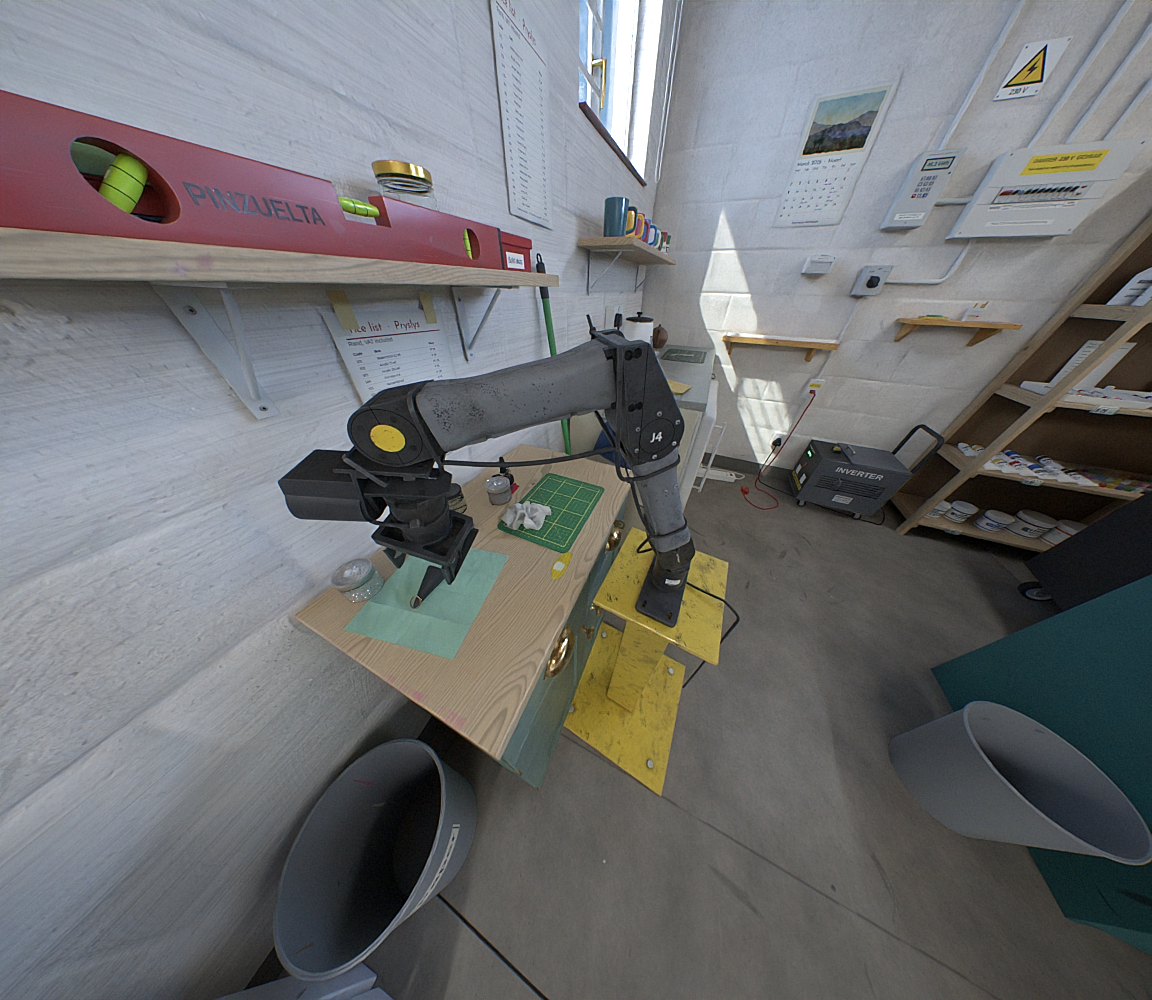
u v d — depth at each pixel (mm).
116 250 151
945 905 666
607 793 803
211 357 290
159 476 285
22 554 233
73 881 302
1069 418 1371
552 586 467
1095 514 1518
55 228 143
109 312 240
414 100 400
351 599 429
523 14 515
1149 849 546
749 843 735
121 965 357
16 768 255
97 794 301
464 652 381
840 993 580
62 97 203
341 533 466
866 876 697
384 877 651
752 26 1131
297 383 365
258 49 272
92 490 253
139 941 367
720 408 2019
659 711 950
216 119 261
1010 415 1446
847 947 621
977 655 954
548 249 778
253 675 403
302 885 481
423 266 304
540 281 502
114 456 259
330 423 411
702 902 663
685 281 1683
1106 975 601
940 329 1387
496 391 225
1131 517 1072
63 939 307
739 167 1352
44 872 283
